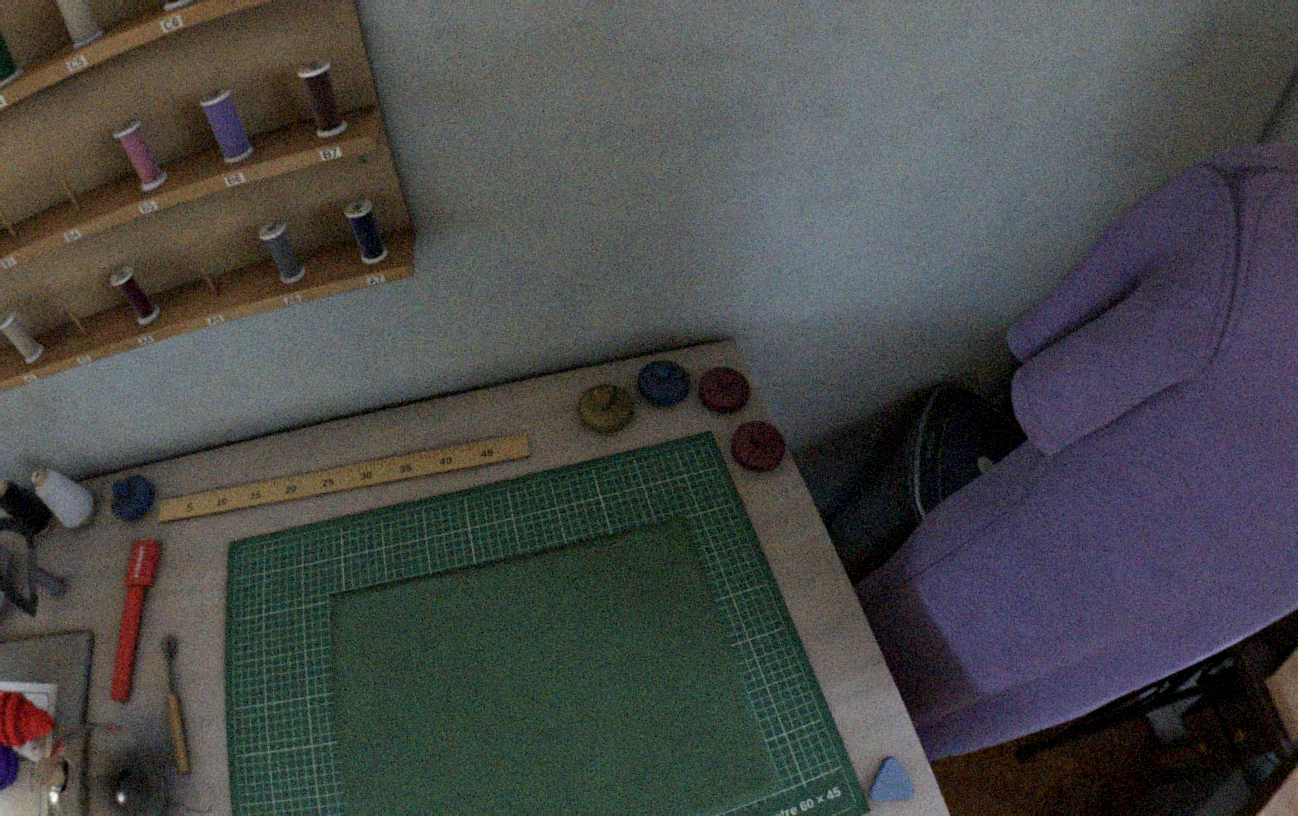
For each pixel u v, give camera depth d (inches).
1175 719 45.33
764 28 18.96
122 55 12.29
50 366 16.74
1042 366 13.73
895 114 23.30
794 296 31.29
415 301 24.50
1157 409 11.72
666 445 27.62
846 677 21.43
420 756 18.99
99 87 12.61
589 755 19.43
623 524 25.16
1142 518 13.11
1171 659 14.22
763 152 23.44
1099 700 17.51
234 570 22.77
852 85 21.69
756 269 28.91
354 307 23.66
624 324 29.45
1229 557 11.07
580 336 29.24
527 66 18.03
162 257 18.04
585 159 21.60
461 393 29.28
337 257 19.98
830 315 33.46
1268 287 8.11
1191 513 11.49
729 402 28.39
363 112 16.57
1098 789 45.27
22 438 21.61
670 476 26.64
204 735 18.47
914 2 19.05
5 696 15.43
